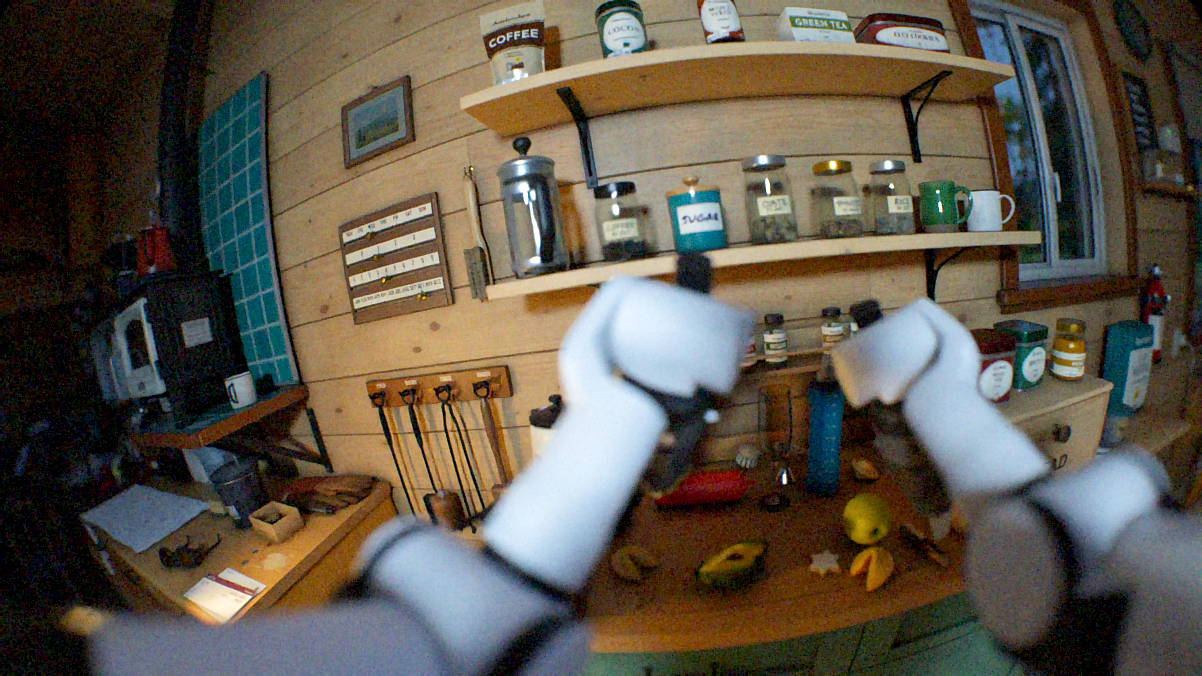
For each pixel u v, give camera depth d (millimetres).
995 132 582
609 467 248
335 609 144
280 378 990
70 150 805
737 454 850
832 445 622
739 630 422
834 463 628
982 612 130
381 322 929
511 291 648
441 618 164
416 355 933
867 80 569
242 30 788
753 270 780
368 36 762
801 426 819
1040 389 414
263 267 914
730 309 297
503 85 571
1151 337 466
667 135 744
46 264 832
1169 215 442
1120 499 86
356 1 738
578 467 244
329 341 969
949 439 223
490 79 760
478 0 713
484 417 876
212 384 860
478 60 752
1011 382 411
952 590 370
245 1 760
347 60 783
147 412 706
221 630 87
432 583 180
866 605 393
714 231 602
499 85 572
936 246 523
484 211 831
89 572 1268
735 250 584
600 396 270
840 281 755
